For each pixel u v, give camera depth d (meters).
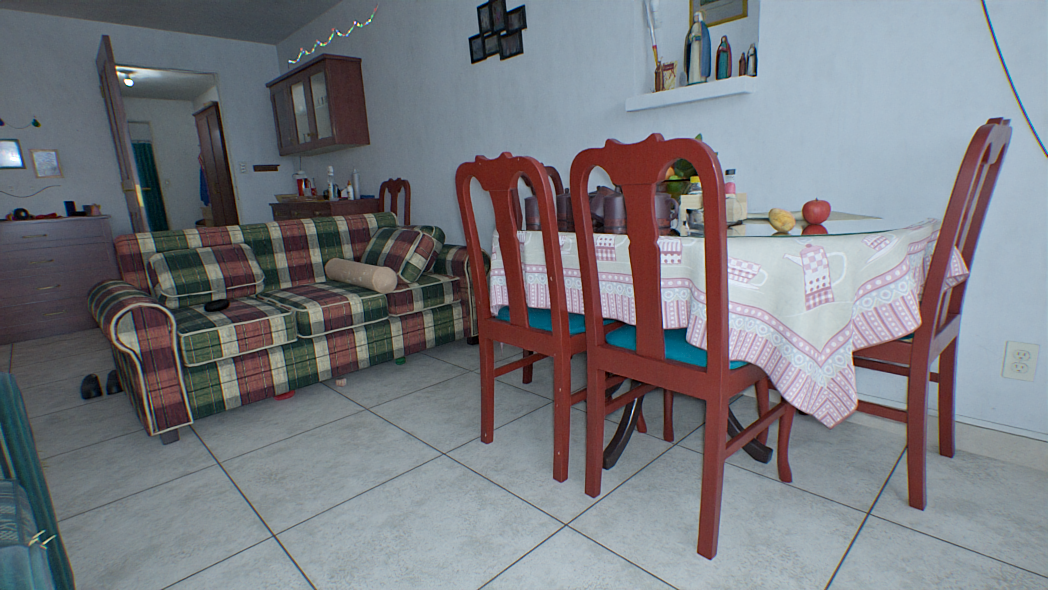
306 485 1.645
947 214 1.205
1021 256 1.458
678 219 1.759
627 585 1.168
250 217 4.917
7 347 3.533
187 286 2.302
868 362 1.727
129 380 2.043
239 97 4.734
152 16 3.958
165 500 1.606
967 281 1.497
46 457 1.929
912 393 1.326
